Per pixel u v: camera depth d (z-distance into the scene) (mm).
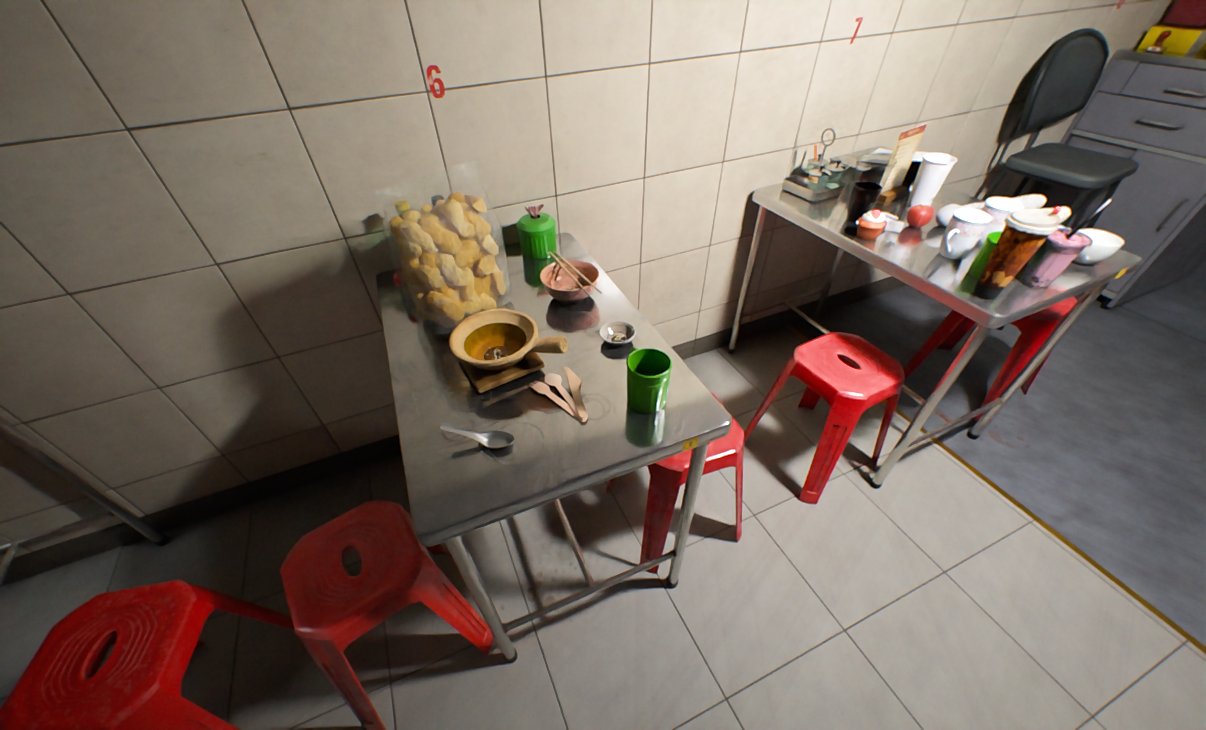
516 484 778
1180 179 1950
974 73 1763
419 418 897
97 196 982
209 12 883
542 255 1326
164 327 1189
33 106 868
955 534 1480
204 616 976
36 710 824
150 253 1081
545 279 1171
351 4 955
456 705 1190
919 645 1254
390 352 1048
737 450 1199
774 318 2229
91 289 1080
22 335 1080
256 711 1195
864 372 1389
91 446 1303
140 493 1456
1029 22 1715
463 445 844
